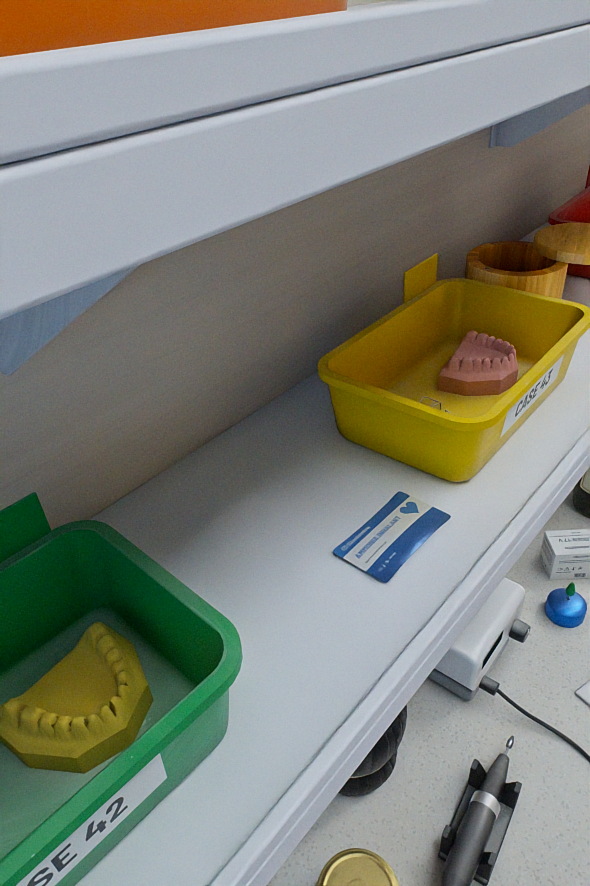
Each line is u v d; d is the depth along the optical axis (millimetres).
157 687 310
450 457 405
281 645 329
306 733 290
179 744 253
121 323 384
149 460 442
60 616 333
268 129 118
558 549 836
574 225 609
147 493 435
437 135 161
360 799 647
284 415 502
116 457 419
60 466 387
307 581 363
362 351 475
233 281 442
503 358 490
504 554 361
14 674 319
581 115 796
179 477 447
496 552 355
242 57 108
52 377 362
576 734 687
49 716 271
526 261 610
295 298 500
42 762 276
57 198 92
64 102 88
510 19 168
